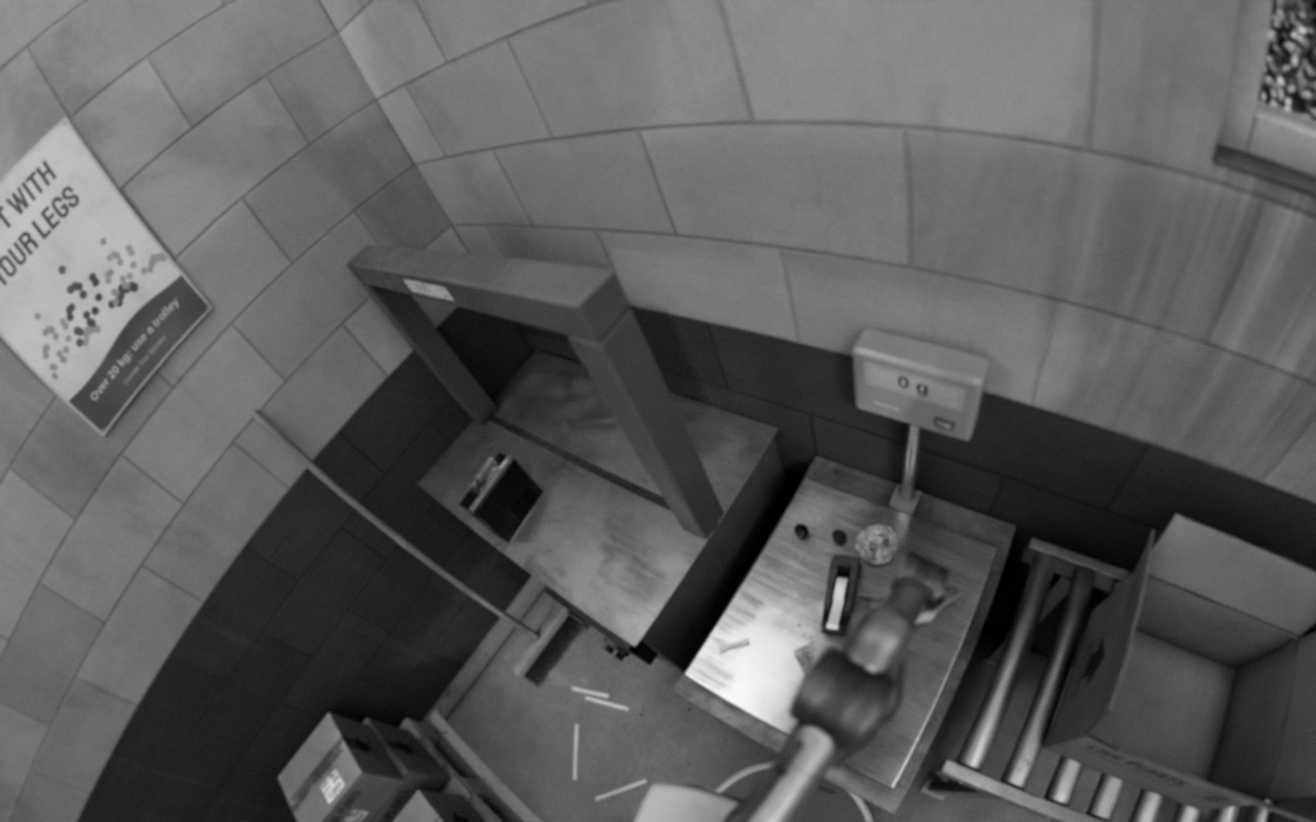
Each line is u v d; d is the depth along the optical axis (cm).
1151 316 50.4
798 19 51.5
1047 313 61.7
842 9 47.6
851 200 69.0
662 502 124.3
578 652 190.1
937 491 109.5
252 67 84.1
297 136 100.6
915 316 78.1
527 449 150.0
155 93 68.0
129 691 88.3
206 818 107.4
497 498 123.4
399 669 172.2
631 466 134.1
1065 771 61.2
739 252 90.9
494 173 113.0
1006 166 50.9
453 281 84.0
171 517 98.1
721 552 122.1
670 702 168.0
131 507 88.4
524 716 178.0
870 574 97.4
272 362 114.3
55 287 62.6
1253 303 38.1
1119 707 63.0
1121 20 29.9
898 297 77.4
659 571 112.6
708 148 76.1
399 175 127.1
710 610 127.9
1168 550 54.9
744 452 126.1
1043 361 67.8
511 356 179.9
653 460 93.1
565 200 107.0
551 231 119.5
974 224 59.7
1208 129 30.8
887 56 49.4
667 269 106.6
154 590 95.4
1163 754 54.0
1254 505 53.2
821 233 77.0
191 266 90.1
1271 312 36.7
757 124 67.7
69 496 73.7
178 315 90.0
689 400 142.6
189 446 99.9
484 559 195.0
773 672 91.3
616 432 143.3
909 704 79.3
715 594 127.2
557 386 164.0
